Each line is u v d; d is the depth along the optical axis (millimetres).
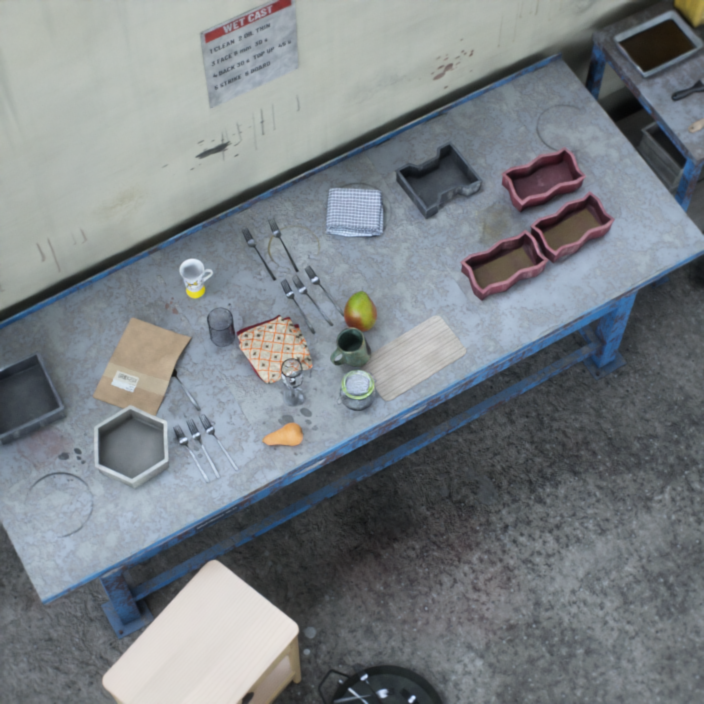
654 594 5161
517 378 5536
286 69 4510
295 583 5189
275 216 4911
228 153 4720
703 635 5093
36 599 5162
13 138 4092
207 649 4471
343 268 4823
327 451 4513
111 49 4007
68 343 4707
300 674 4966
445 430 5258
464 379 4626
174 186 4711
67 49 3911
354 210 4839
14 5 3666
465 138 5047
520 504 5315
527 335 4713
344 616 5135
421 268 4822
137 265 4832
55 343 4707
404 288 4789
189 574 5204
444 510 5307
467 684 5025
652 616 5126
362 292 4637
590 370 5544
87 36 3911
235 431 4571
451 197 4942
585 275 4809
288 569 5211
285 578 5197
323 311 4754
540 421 5458
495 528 5275
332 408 4604
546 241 4859
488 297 4774
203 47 4210
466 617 5131
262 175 4931
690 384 5522
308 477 5365
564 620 5123
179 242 4869
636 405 5485
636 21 5213
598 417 5464
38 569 4374
